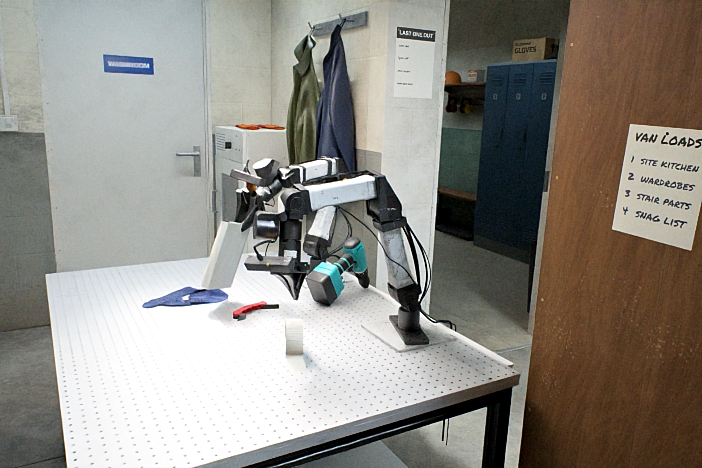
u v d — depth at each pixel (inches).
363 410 47.03
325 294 70.14
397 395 49.69
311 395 49.18
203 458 39.98
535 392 55.59
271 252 96.33
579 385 50.75
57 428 91.30
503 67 202.84
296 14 128.24
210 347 58.12
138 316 65.77
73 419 44.24
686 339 41.71
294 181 73.94
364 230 107.83
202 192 145.48
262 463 42.37
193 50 137.08
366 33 101.63
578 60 48.21
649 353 44.44
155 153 137.89
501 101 205.02
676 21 40.58
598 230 47.74
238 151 124.27
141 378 51.14
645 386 44.96
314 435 43.74
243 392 49.29
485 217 217.33
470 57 244.95
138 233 139.96
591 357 49.36
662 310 43.20
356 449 73.19
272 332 62.49
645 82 43.02
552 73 183.63
